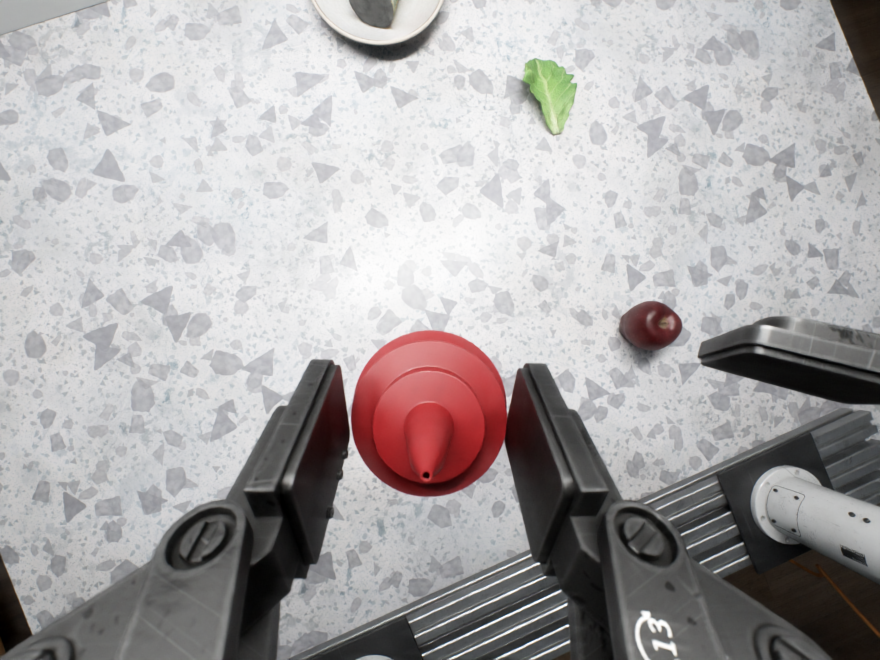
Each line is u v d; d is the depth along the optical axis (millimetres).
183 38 567
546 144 597
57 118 553
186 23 568
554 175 596
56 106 553
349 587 558
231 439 554
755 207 615
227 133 567
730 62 620
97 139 555
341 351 568
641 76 610
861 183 628
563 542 65
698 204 609
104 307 549
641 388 594
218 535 52
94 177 553
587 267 595
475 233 586
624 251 599
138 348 550
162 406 550
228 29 572
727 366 101
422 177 583
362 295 572
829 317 617
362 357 569
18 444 536
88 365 545
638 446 591
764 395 606
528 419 82
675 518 550
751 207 615
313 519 70
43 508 536
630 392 593
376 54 584
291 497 59
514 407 94
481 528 572
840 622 1373
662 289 601
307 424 70
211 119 566
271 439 64
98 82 558
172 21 567
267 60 574
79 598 535
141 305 552
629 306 597
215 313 558
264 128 571
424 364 101
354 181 576
